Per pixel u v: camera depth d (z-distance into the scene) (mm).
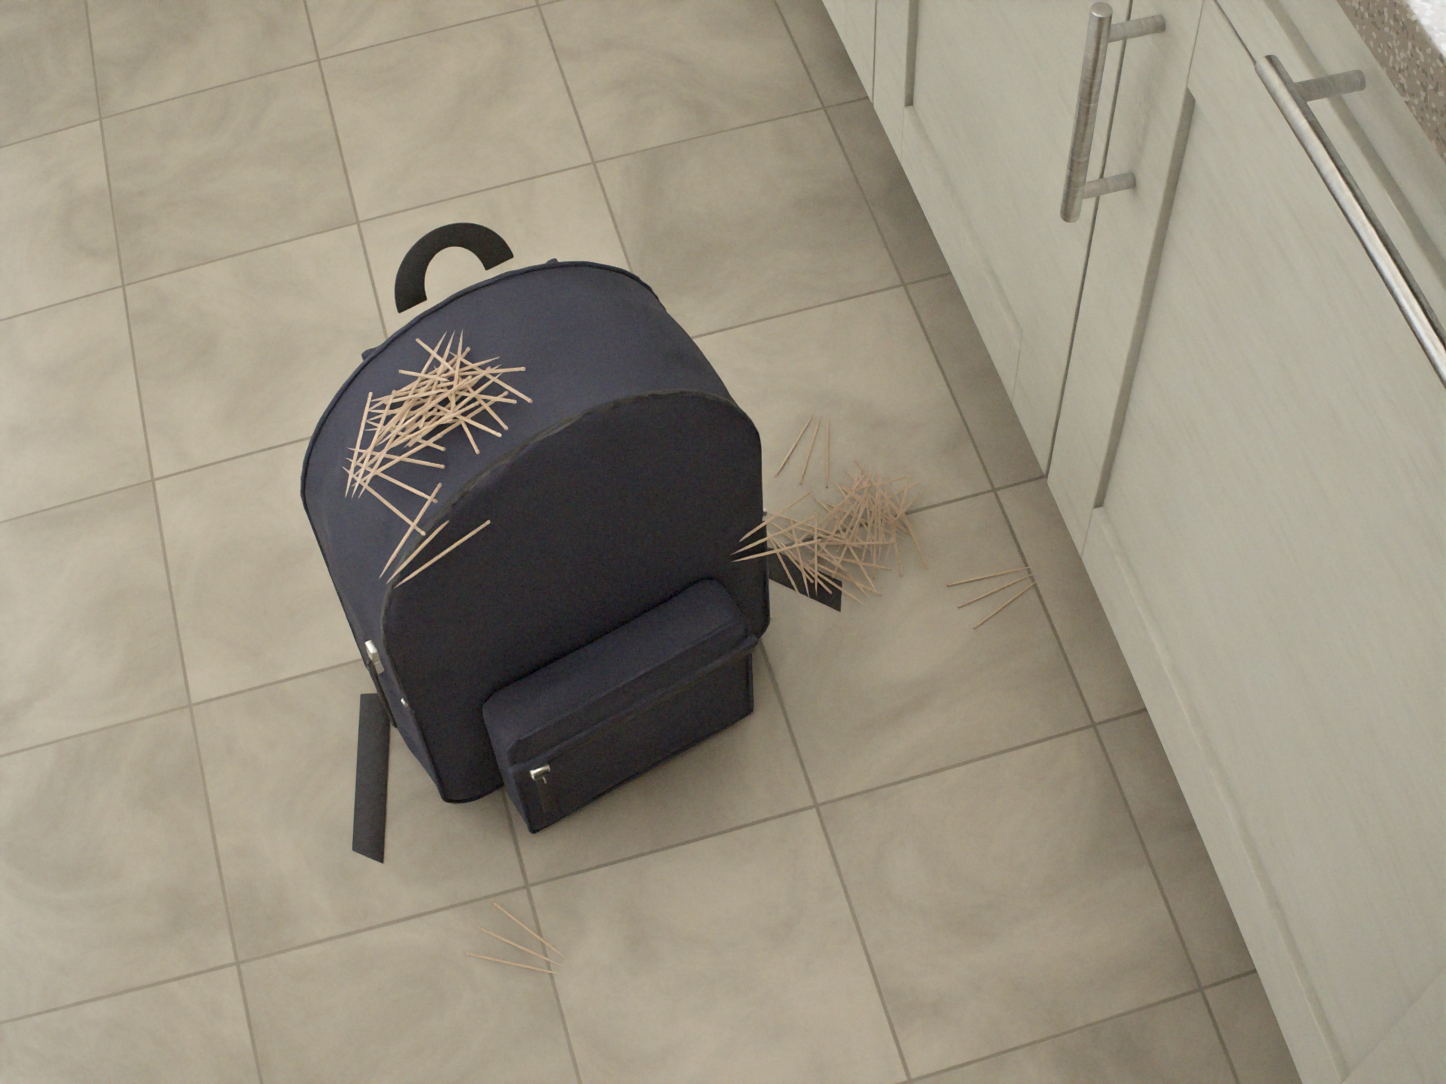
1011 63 1310
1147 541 1307
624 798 1532
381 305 1789
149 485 1705
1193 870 1473
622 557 1355
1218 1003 1419
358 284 1803
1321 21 859
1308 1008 1191
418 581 1247
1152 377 1214
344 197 1858
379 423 1250
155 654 1620
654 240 1808
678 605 1424
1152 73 1056
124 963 1484
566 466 1232
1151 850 1483
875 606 1604
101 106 1944
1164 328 1171
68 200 1882
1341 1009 1156
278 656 1612
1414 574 923
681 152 1861
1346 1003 1145
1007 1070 1405
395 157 1880
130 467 1716
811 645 1589
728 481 1352
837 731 1550
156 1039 1452
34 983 1479
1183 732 1309
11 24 2019
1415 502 902
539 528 1270
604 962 1466
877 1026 1428
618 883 1497
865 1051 1419
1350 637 1018
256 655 1614
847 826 1509
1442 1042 995
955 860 1490
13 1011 1468
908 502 1652
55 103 1952
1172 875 1472
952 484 1658
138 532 1681
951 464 1668
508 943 1477
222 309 1799
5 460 1729
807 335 1744
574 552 1316
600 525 1307
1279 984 1235
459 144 1883
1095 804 1506
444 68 1937
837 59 1912
